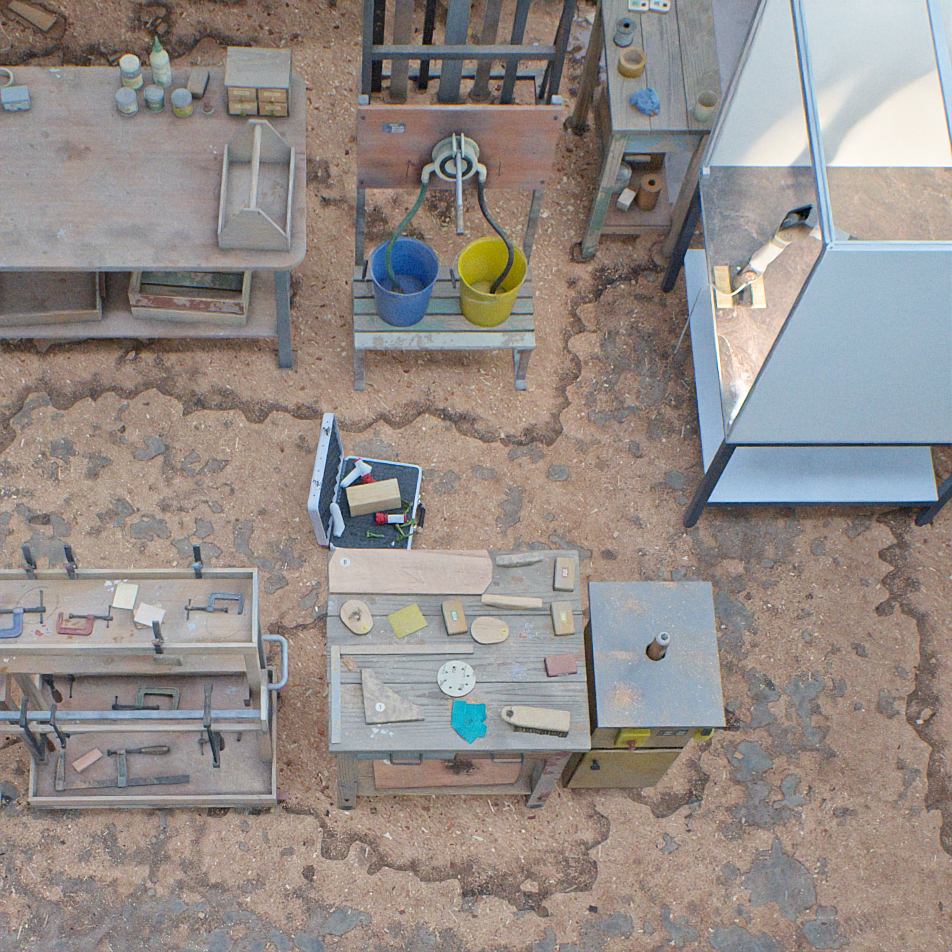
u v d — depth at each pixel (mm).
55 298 5609
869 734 5382
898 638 5504
